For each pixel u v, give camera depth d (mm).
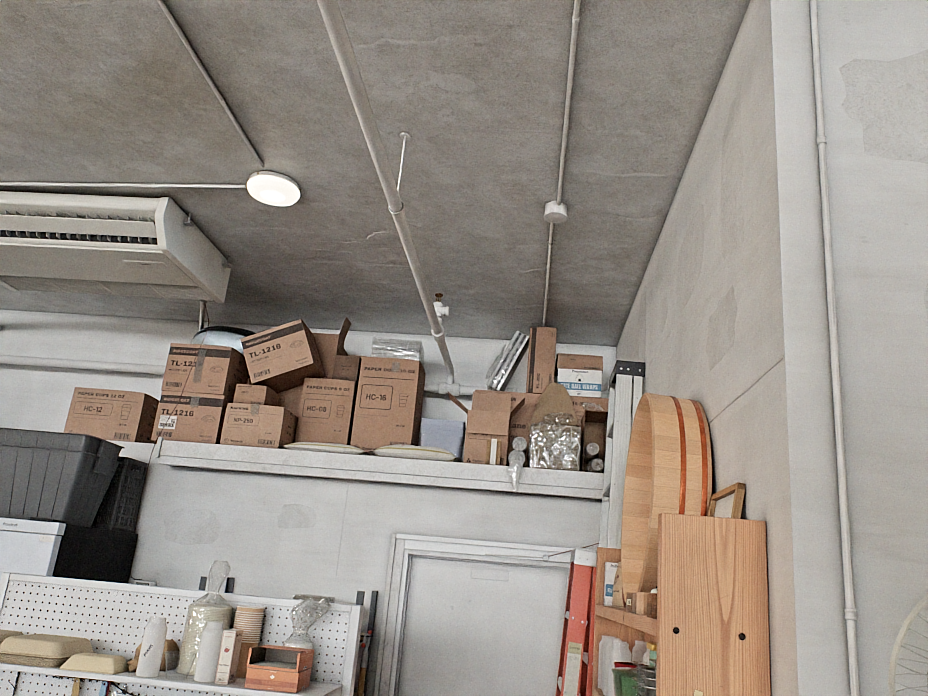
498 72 2510
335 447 4263
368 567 4182
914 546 1499
